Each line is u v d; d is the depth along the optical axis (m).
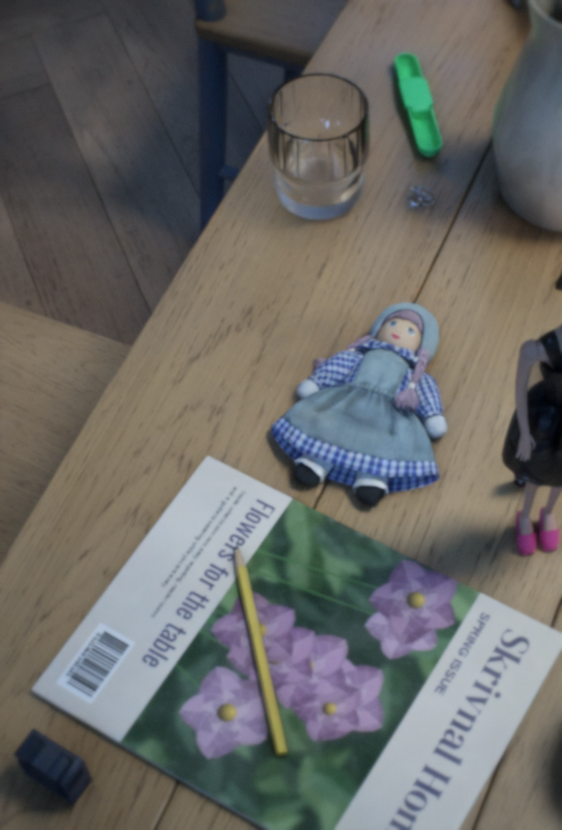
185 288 1.100
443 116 1.198
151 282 2.077
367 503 0.979
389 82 1.223
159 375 1.055
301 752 0.882
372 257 1.112
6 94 2.316
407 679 0.908
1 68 2.353
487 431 1.019
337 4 1.730
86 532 0.982
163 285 2.073
